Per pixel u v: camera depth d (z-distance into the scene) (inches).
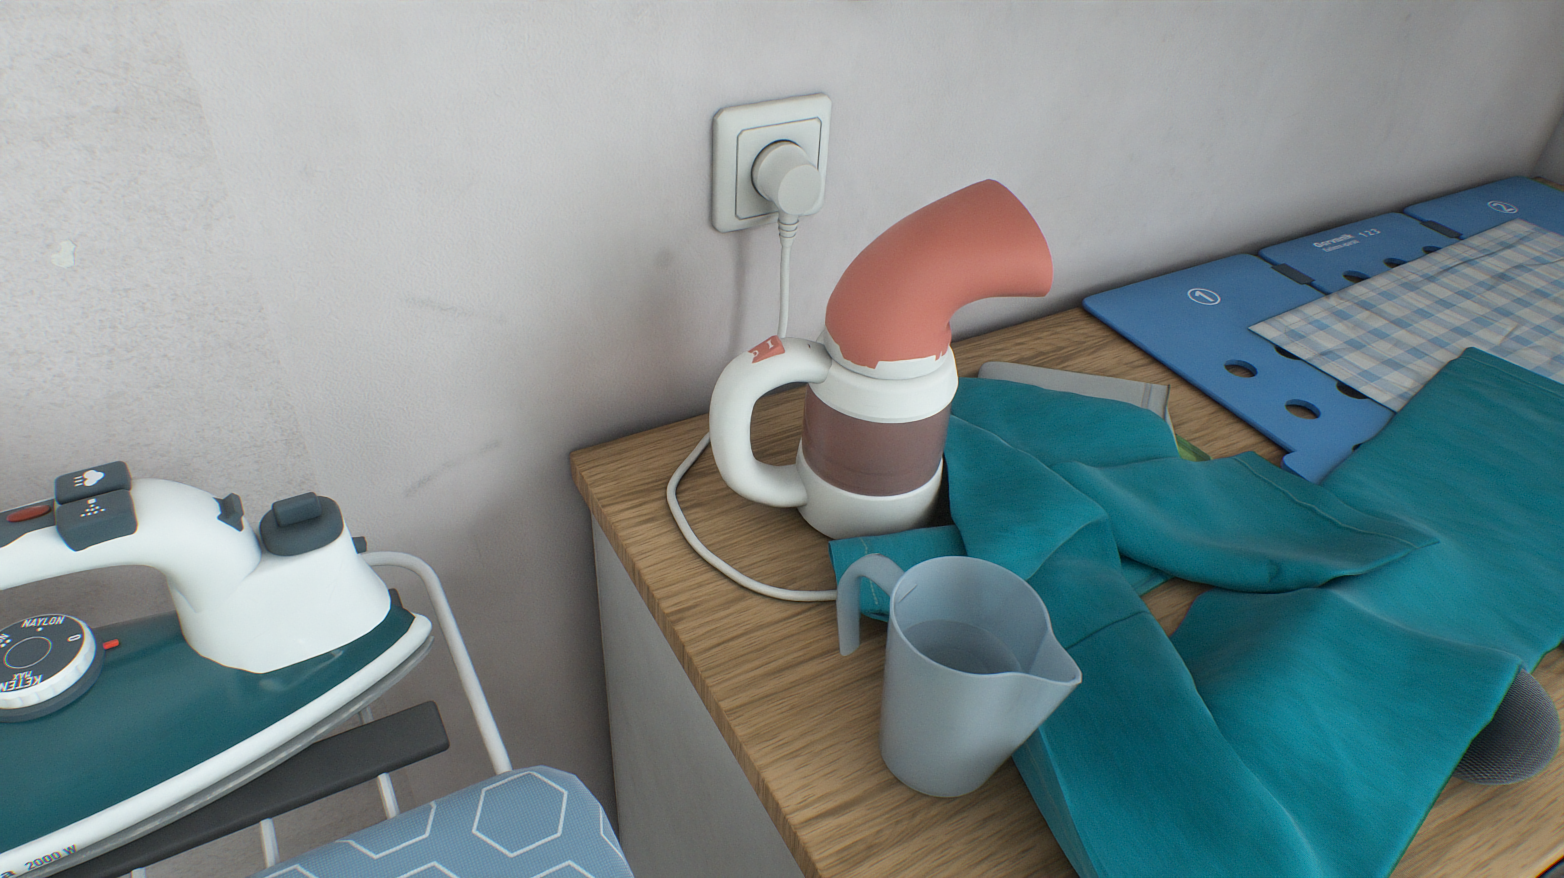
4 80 17.88
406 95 21.27
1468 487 27.81
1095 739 21.09
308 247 22.09
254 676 19.24
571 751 37.07
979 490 25.41
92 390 21.62
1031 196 32.06
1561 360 33.30
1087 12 28.87
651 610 24.70
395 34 20.50
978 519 24.54
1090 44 29.62
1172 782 19.72
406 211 22.68
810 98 25.82
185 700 18.58
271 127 20.38
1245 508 27.01
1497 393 31.34
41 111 18.39
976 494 25.32
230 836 31.17
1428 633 22.91
